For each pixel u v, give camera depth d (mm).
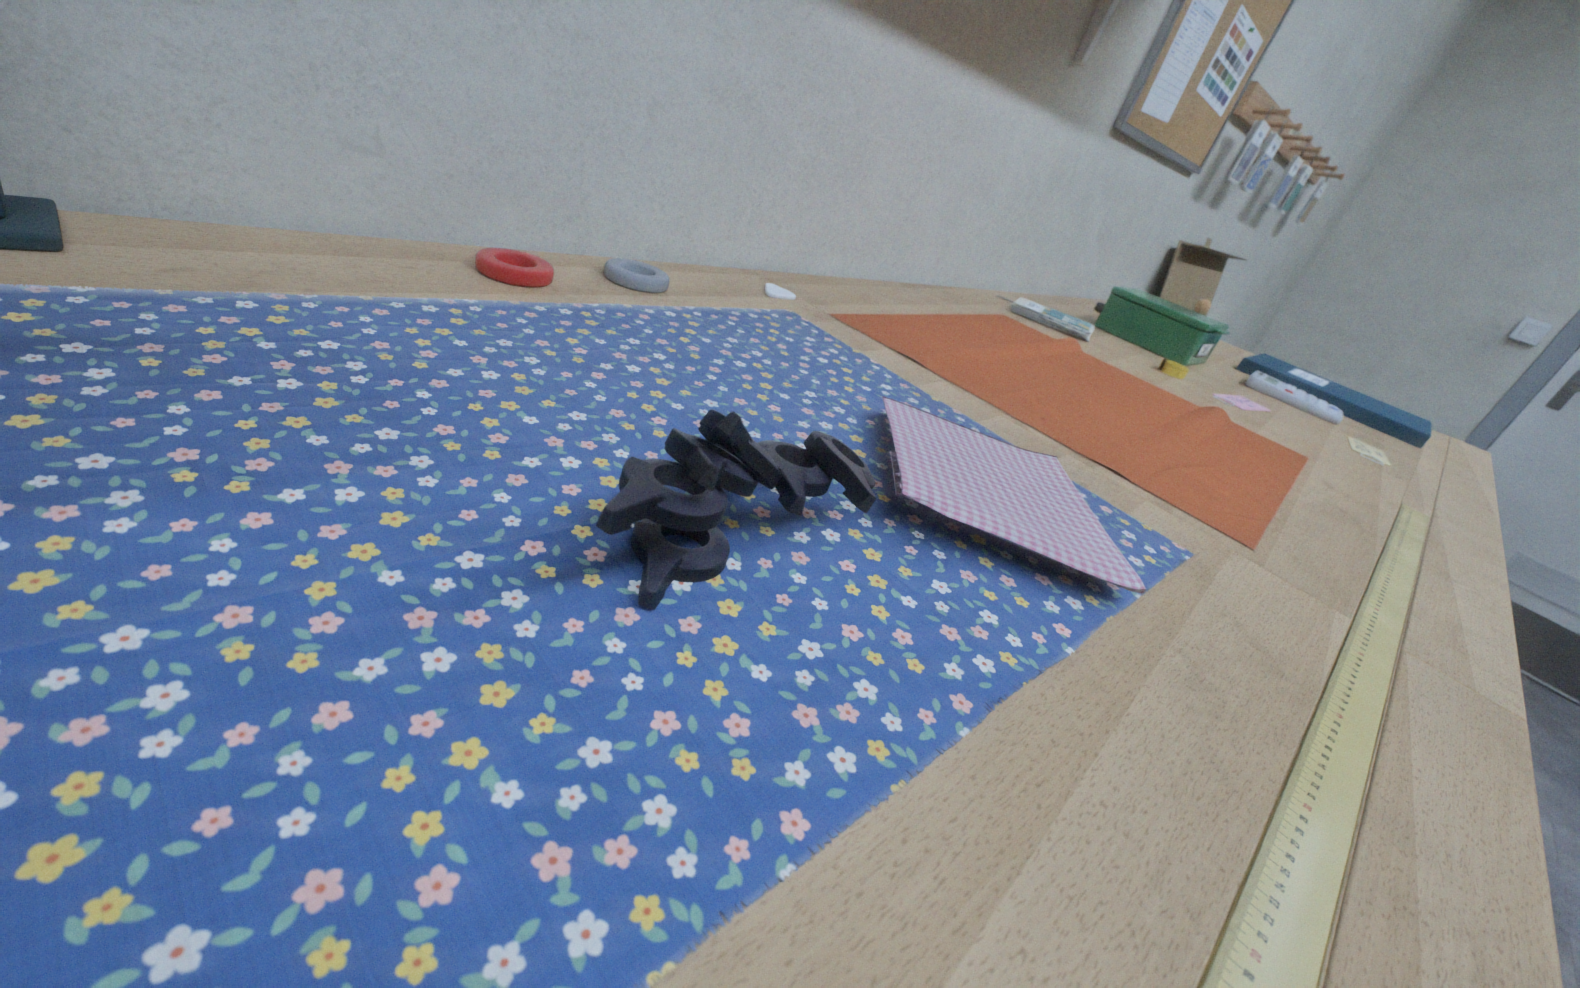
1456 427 2745
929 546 381
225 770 176
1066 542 387
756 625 283
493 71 549
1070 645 338
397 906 162
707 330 586
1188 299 1920
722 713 239
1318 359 3024
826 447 336
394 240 554
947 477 413
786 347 609
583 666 239
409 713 205
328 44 475
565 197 644
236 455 279
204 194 474
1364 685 392
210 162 468
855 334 718
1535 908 276
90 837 156
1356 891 256
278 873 161
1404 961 235
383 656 219
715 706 241
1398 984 226
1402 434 1141
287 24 456
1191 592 429
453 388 377
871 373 616
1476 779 343
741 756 226
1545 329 2519
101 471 251
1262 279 2578
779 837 205
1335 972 223
